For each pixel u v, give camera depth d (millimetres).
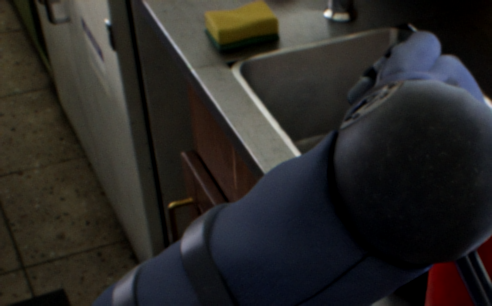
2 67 2838
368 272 354
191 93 1308
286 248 347
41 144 2557
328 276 349
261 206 355
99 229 2307
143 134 1661
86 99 2028
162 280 380
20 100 2710
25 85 2770
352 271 351
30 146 2547
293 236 346
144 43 1538
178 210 1813
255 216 357
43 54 2760
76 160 2511
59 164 2494
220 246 362
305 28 1280
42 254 2230
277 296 357
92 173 2472
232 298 361
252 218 358
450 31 1294
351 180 333
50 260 2216
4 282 2154
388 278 358
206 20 1231
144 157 1696
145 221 1803
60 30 2064
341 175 339
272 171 364
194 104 1312
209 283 364
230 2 1325
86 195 2403
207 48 1227
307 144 1346
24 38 2971
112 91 1680
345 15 1292
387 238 337
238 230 361
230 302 360
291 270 348
